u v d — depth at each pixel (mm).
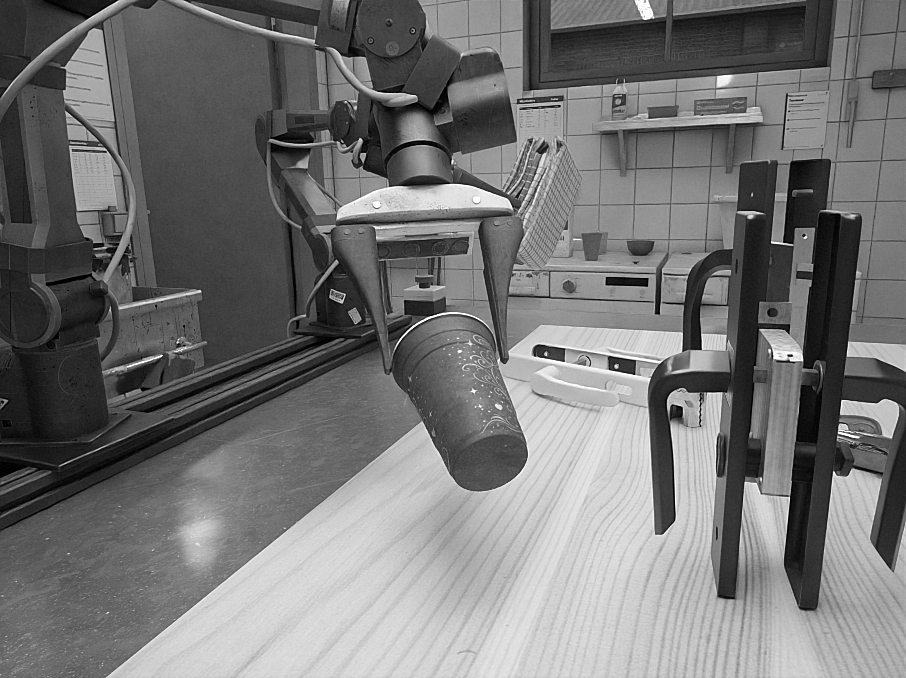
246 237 3327
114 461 607
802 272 690
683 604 397
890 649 355
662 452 400
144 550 476
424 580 428
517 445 388
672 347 1023
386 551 463
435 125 511
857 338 1062
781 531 477
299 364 870
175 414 678
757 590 409
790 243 768
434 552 461
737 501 384
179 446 672
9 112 531
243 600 411
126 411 673
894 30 2335
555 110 2824
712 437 657
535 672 344
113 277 1681
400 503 534
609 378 772
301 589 421
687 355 397
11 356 583
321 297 1075
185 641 375
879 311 2544
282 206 3212
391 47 498
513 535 481
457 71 507
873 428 603
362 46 507
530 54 2926
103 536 497
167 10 3219
